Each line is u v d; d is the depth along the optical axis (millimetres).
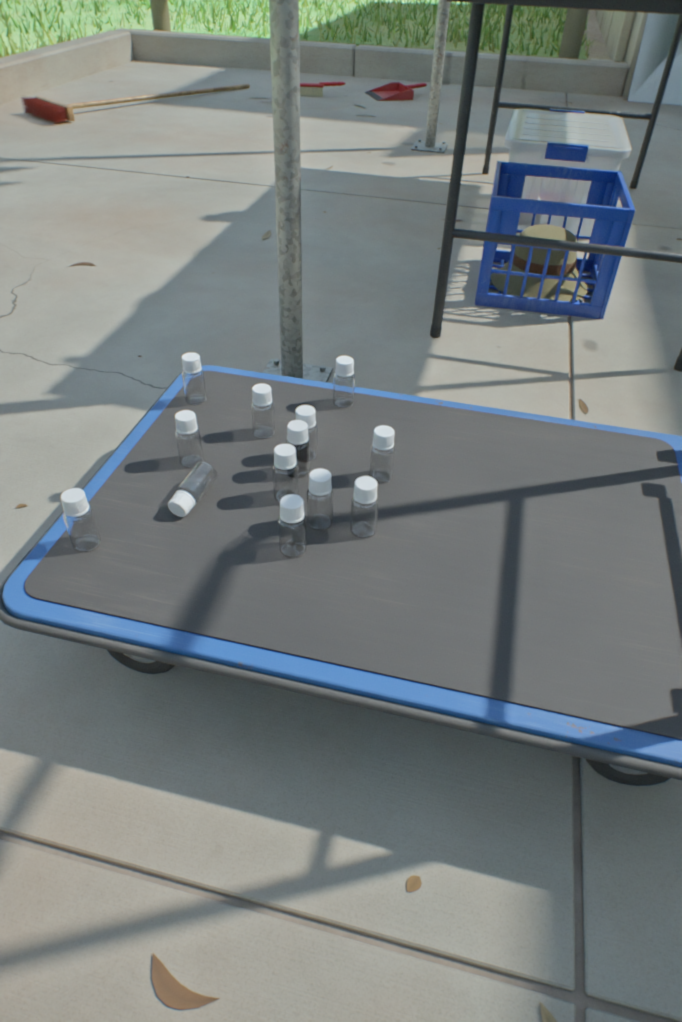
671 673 764
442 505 971
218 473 1012
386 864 768
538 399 1518
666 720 719
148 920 719
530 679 753
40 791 820
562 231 1882
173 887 751
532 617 820
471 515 956
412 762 861
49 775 835
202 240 2185
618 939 717
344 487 995
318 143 3132
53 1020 653
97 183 2598
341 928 725
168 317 1771
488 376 1588
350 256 2117
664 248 2242
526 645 788
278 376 1232
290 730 890
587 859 778
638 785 833
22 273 1954
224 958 695
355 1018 660
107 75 4227
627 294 1958
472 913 732
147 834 785
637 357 1676
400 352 1663
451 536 923
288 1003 668
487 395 1525
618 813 819
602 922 729
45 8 6420
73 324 1727
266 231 2261
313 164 2871
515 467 1043
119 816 800
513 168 1939
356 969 691
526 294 1878
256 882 750
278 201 1278
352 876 757
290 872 759
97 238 2173
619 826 807
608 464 1055
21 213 2328
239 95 3884
